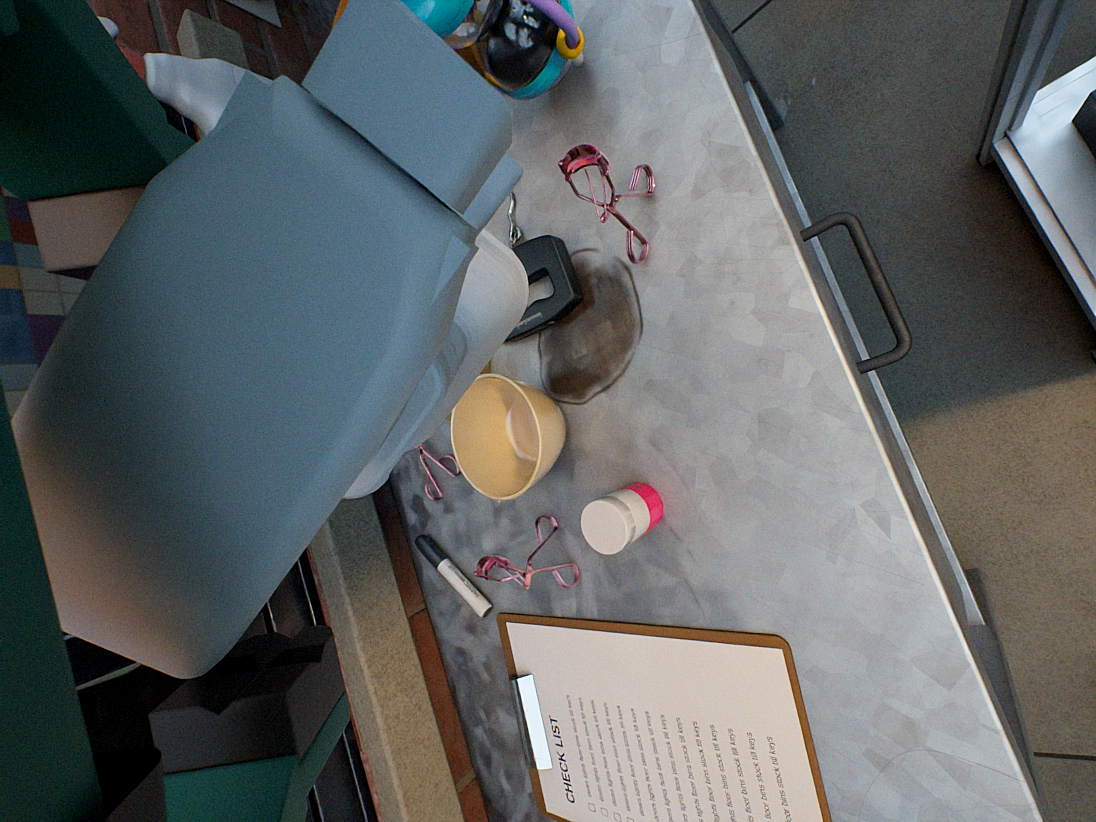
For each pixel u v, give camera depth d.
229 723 0.061
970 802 0.303
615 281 0.415
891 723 0.325
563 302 0.428
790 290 0.334
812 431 0.335
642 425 0.415
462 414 0.465
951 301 0.932
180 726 0.061
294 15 0.847
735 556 0.377
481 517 0.552
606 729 0.468
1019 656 0.926
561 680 0.497
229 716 0.061
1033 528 0.895
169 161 0.054
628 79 0.390
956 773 0.306
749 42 1.098
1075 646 0.878
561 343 0.457
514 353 0.495
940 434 0.964
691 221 0.371
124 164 0.053
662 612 0.422
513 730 0.557
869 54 0.969
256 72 0.747
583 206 0.428
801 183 1.065
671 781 0.429
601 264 0.423
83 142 0.050
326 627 0.077
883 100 0.963
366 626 0.550
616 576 0.448
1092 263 0.716
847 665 0.337
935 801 0.314
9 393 0.474
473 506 0.559
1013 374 0.890
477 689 0.589
